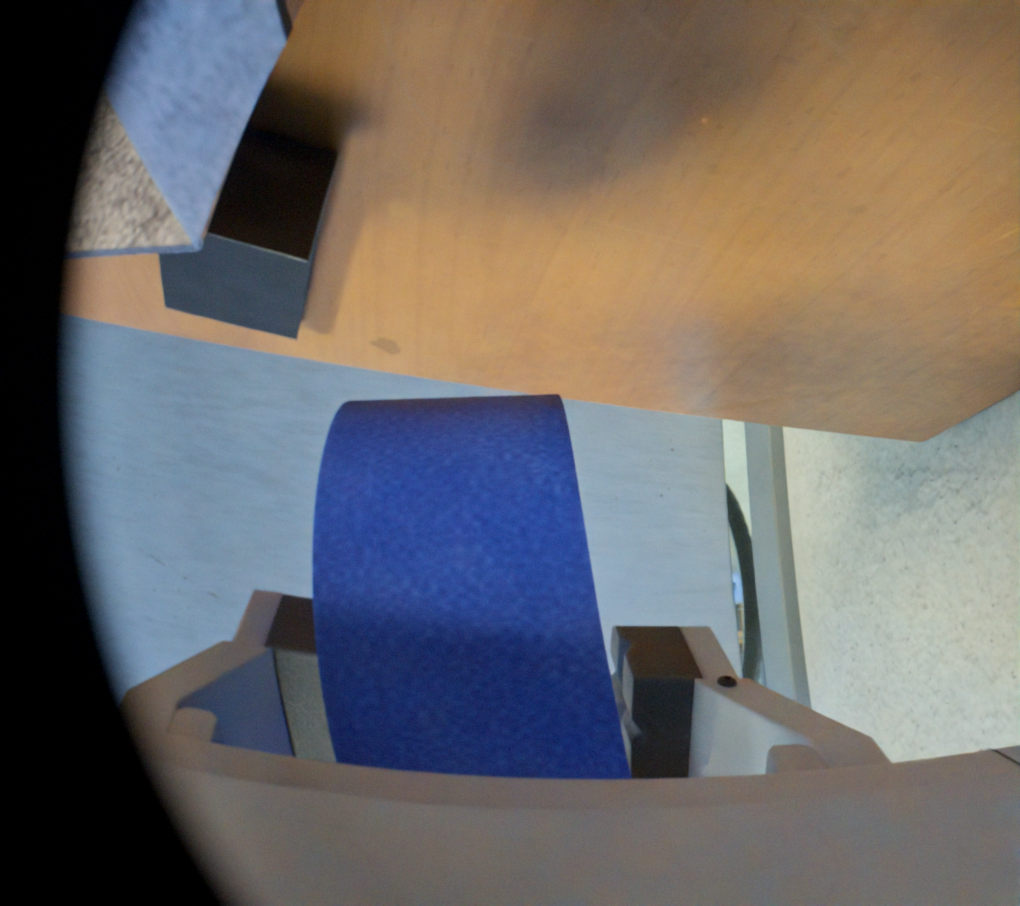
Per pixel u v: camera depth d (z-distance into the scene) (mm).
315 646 71
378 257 172
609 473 439
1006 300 259
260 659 64
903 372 298
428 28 116
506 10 119
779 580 469
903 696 386
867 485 430
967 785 77
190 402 272
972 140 183
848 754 90
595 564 414
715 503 478
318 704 71
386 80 123
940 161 189
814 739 91
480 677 78
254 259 144
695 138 165
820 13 140
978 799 75
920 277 237
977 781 78
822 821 66
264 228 108
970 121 177
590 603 89
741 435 2803
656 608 428
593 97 146
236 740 57
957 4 144
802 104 162
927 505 390
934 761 81
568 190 170
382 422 94
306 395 326
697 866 55
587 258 197
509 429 102
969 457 372
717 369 271
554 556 89
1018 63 162
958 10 146
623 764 84
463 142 146
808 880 58
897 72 159
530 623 84
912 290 244
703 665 103
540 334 227
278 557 289
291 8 80
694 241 200
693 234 198
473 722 75
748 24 139
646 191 178
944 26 149
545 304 213
